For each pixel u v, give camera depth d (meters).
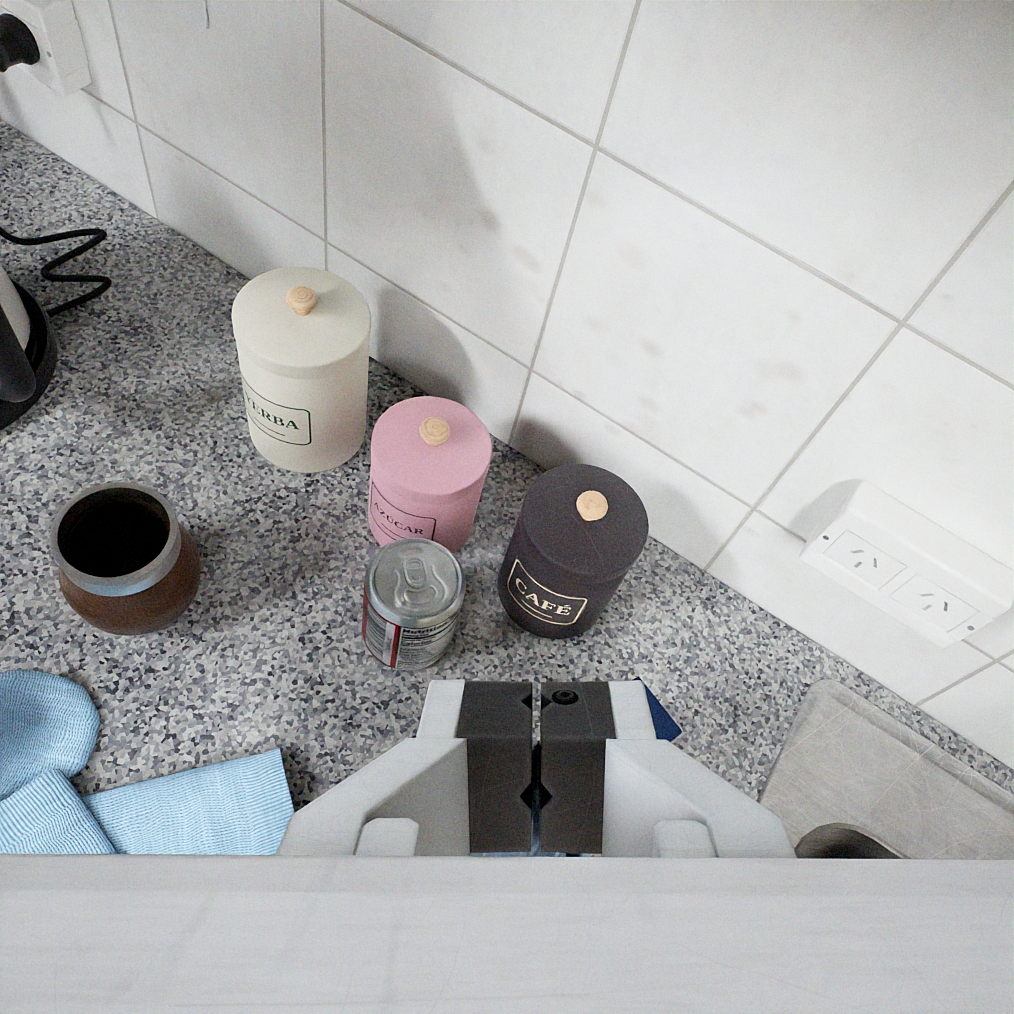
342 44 0.546
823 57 0.399
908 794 0.652
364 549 0.672
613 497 0.598
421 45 0.514
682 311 0.547
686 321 0.551
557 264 0.577
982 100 0.376
